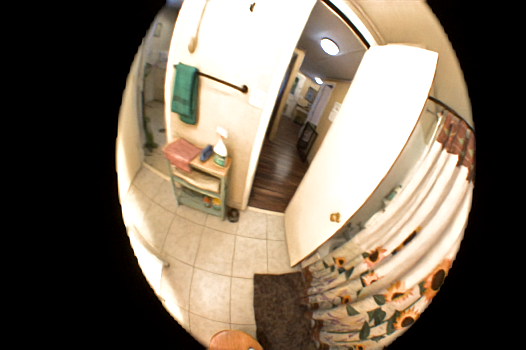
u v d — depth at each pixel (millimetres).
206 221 933
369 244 570
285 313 647
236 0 387
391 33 501
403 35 416
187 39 398
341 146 835
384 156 504
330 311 490
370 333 202
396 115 463
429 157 337
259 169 2014
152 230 429
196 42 440
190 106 591
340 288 526
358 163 660
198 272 559
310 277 901
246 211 1310
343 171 764
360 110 717
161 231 513
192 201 900
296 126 5484
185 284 401
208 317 327
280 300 735
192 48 424
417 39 325
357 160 672
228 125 791
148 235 359
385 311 257
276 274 918
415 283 188
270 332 464
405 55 390
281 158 2673
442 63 229
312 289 717
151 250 223
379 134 554
